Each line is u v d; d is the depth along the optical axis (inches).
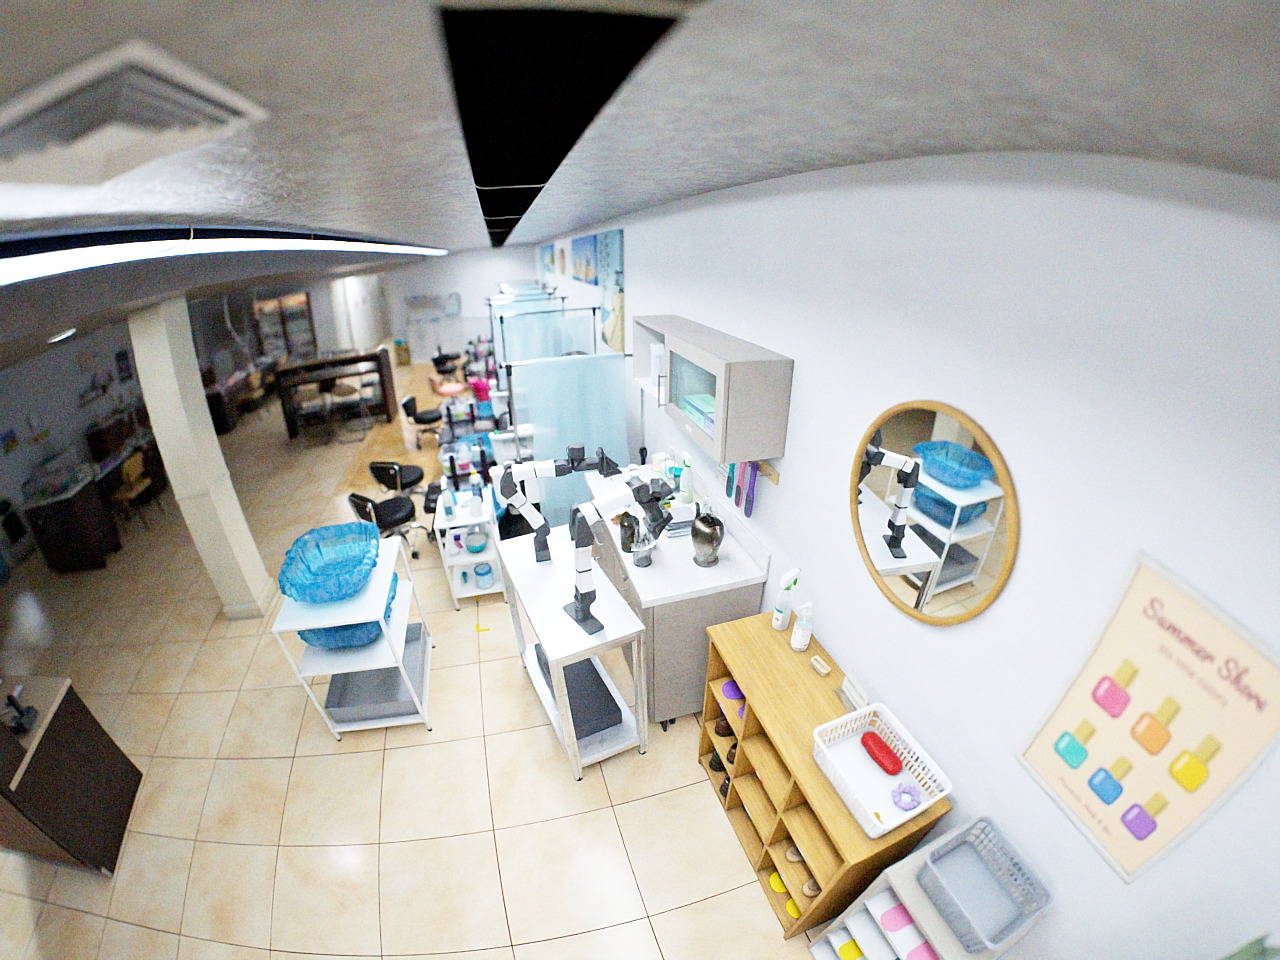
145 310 70.40
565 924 56.25
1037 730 31.70
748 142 39.25
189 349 85.39
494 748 85.30
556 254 274.66
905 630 49.08
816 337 57.72
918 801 41.42
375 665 76.87
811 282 56.41
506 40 13.25
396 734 85.54
